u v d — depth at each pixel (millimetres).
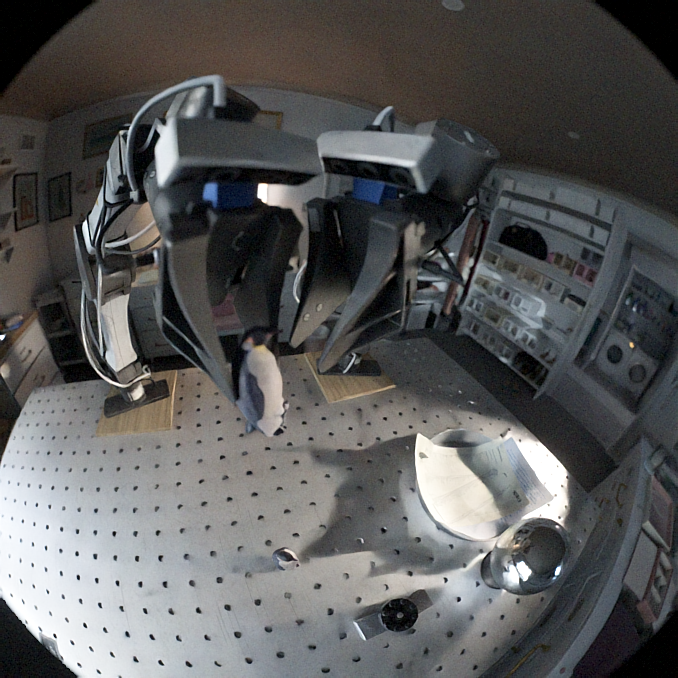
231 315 1786
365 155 114
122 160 115
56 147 595
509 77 618
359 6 369
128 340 378
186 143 63
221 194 106
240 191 114
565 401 2172
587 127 627
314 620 221
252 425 185
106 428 397
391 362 846
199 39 474
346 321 171
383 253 142
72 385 460
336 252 192
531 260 2245
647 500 257
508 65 519
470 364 2551
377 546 348
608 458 1411
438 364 878
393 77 1040
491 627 186
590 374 2871
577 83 344
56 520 174
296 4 349
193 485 381
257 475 437
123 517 268
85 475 292
